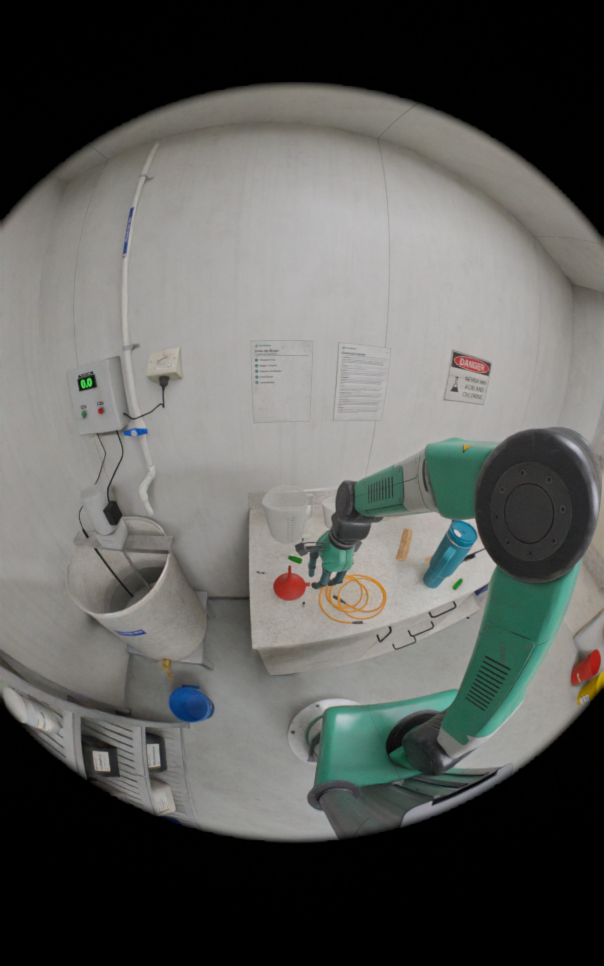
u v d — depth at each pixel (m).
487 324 0.728
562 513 0.065
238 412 0.821
